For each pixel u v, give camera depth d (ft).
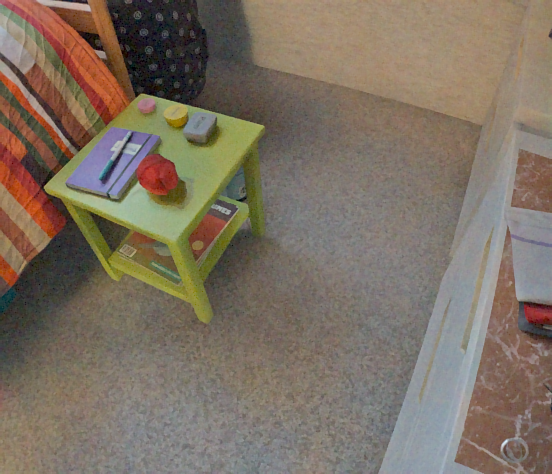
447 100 4.872
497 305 1.468
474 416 1.245
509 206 1.730
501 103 3.080
